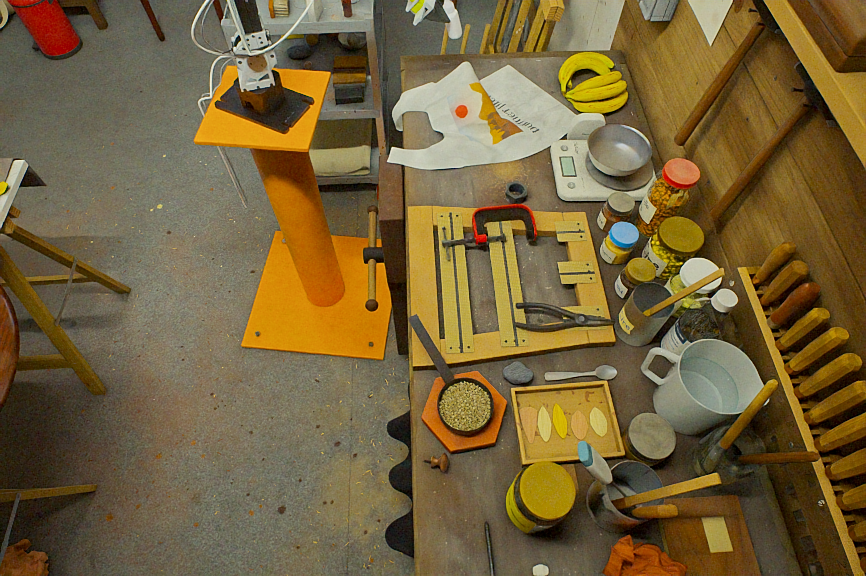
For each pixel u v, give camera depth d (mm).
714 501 863
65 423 1839
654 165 1247
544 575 820
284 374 1930
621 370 993
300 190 1513
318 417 1852
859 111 550
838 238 744
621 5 1527
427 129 1305
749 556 822
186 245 2212
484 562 834
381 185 1220
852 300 723
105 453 1788
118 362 1952
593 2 1757
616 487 800
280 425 1837
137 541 1654
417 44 2864
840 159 734
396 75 2738
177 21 2971
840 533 697
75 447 1798
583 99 1299
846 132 563
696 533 839
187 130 2544
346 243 2201
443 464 884
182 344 1989
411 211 1151
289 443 1807
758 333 854
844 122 565
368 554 1638
